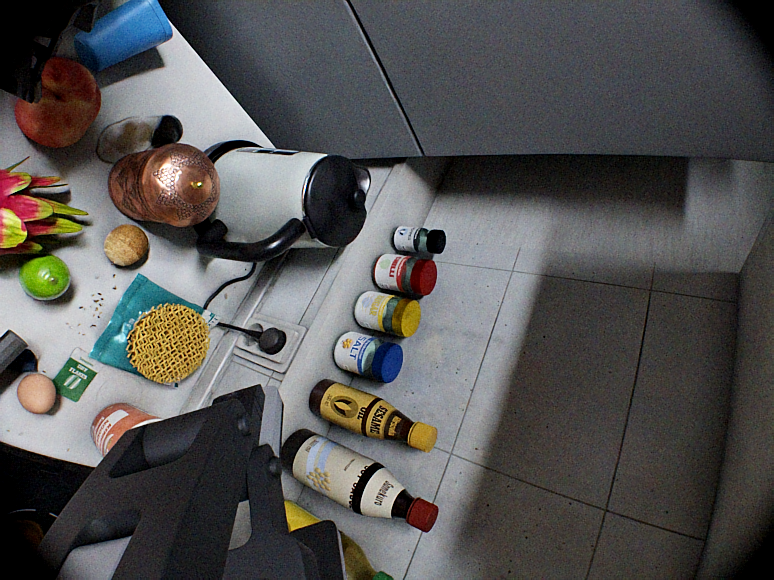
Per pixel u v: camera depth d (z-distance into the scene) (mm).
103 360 472
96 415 477
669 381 459
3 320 377
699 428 419
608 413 471
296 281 645
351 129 639
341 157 488
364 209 540
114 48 385
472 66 453
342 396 540
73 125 352
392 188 658
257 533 77
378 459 562
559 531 428
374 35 463
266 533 77
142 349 477
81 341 454
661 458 422
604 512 419
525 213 682
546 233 645
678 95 377
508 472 485
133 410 477
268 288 658
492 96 480
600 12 340
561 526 430
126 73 443
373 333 678
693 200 565
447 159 807
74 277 438
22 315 394
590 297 555
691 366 455
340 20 460
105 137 440
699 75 348
